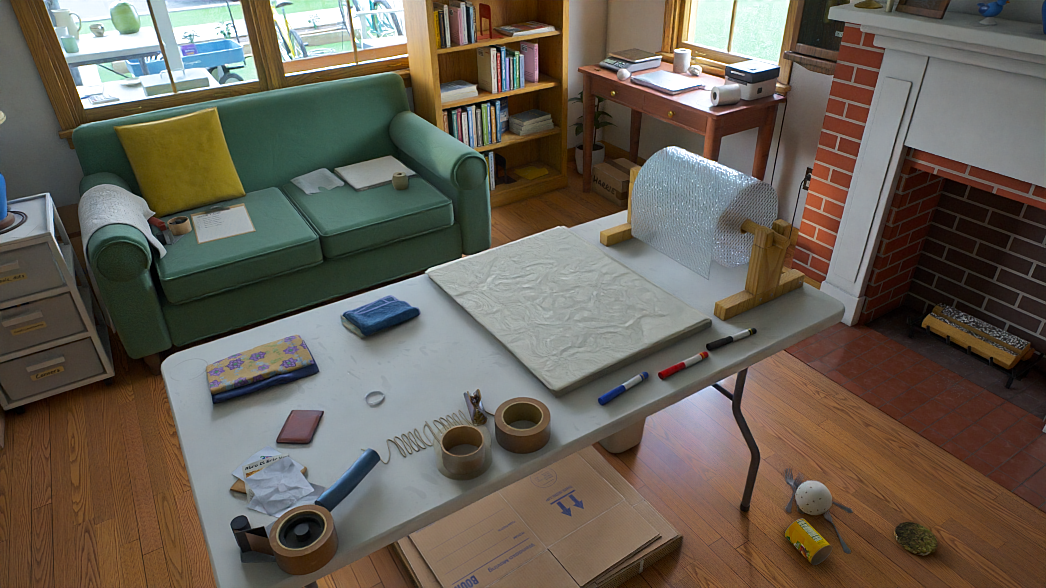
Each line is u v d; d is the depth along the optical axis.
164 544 2.021
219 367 1.517
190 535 2.046
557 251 1.915
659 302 1.678
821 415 2.406
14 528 2.087
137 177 2.883
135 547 2.015
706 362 1.508
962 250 2.687
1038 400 2.432
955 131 2.268
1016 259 2.526
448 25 3.354
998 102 2.132
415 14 3.335
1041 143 2.065
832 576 1.867
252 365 1.520
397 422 1.373
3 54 2.737
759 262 1.617
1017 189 2.190
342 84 3.327
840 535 1.979
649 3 3.844
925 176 2.561
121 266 2.408
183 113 3.006
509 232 3.682
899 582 1.846
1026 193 2.171
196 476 1.264
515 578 1.817
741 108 3.038
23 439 2.420
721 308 1.632
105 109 3.034
